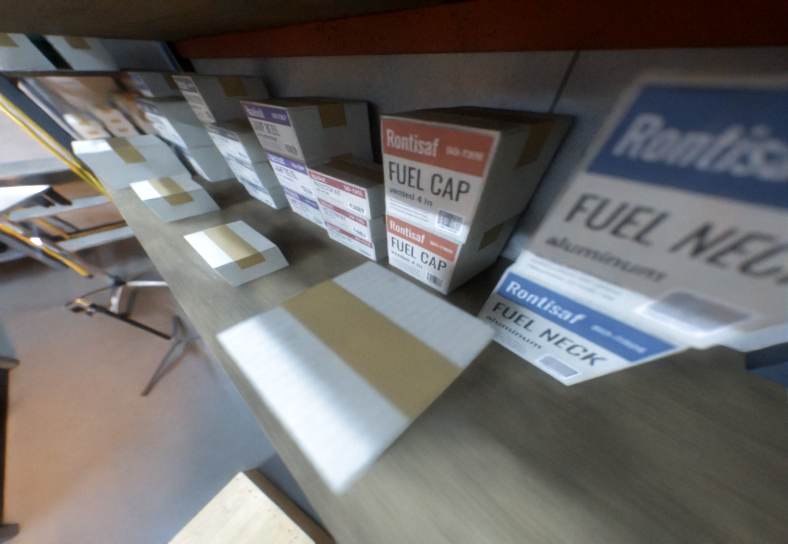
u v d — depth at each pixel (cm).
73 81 164.9
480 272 44.2
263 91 57.9
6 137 162.3
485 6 25.1
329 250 48.9
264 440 102.5
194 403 113.4
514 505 20.6
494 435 24.5
